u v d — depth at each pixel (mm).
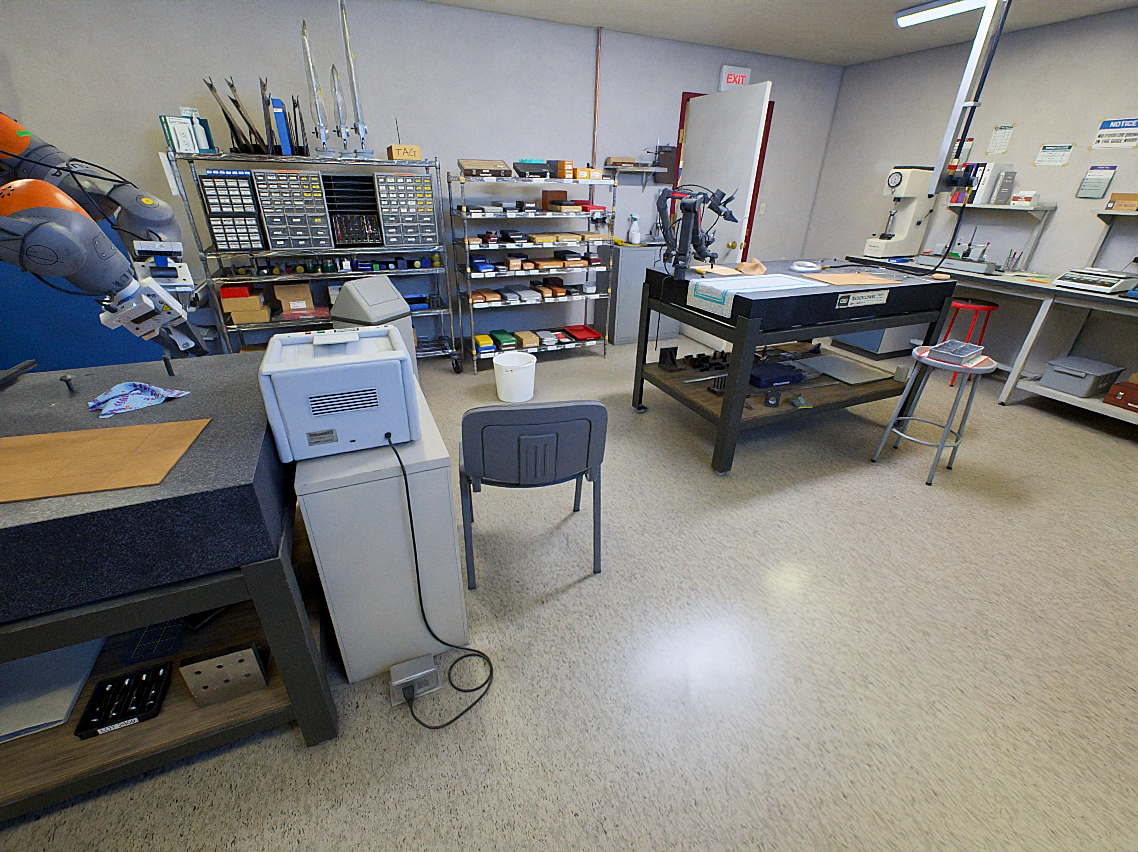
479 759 1331
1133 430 3261
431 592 1498
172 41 2975
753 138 3786
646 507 2376
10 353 2036
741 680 1560
